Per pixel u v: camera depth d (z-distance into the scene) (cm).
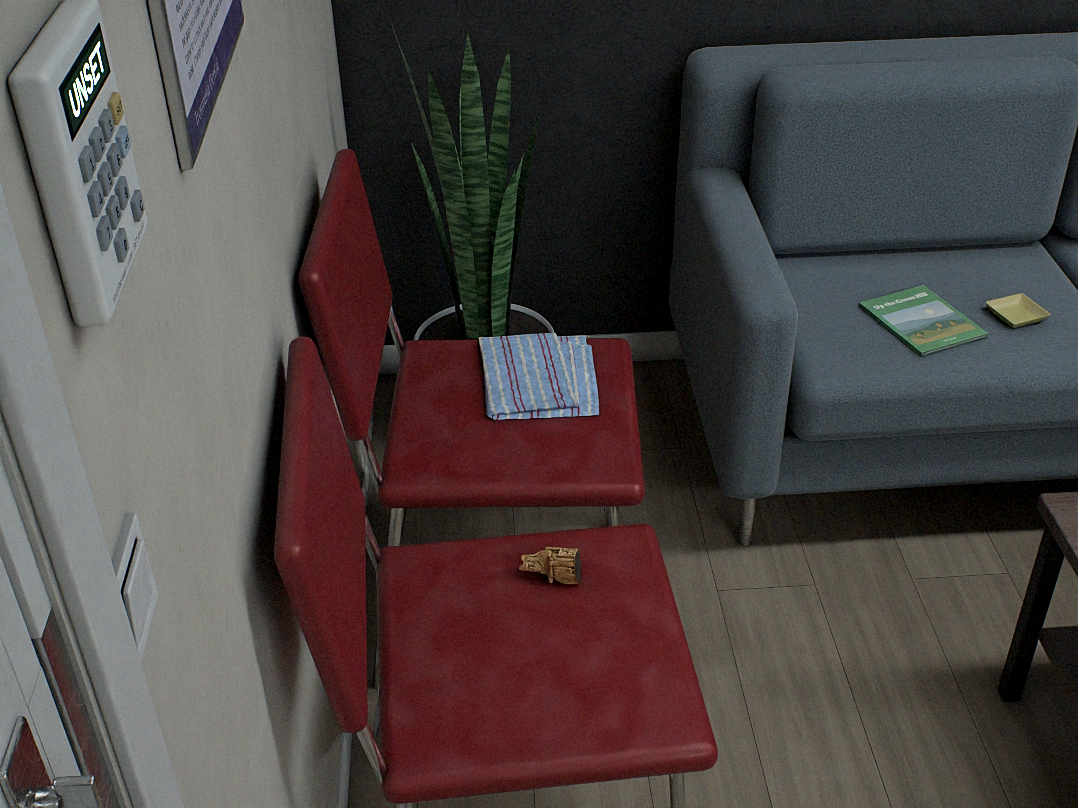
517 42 258.9
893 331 234.5
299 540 131.8
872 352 230.3
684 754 156.3
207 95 120.8
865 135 241.2
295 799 158.1
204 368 119.2
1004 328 236.0
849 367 226.6
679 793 162.8
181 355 110.3
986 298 244.6
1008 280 249.8
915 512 260.9
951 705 220.2
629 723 159.7
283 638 155.5
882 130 240.8
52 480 72.8
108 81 83.6
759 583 245.0
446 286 291.6
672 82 266.2
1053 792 205.4
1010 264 254.8
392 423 211.4
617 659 168.3
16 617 70.6
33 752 70.7
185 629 106.6
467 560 184.0
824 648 231.3
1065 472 241.4
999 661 228.1
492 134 249.9
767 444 229.9
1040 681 224.2
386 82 262.0
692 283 259.4
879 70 238.9
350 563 156.9
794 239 253.5
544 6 254.9
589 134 271.8
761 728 216.8
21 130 73.3
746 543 253.0
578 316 298.8
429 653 169.6
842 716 218.6
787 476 237.3
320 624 136.5
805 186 246.7
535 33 258.0
